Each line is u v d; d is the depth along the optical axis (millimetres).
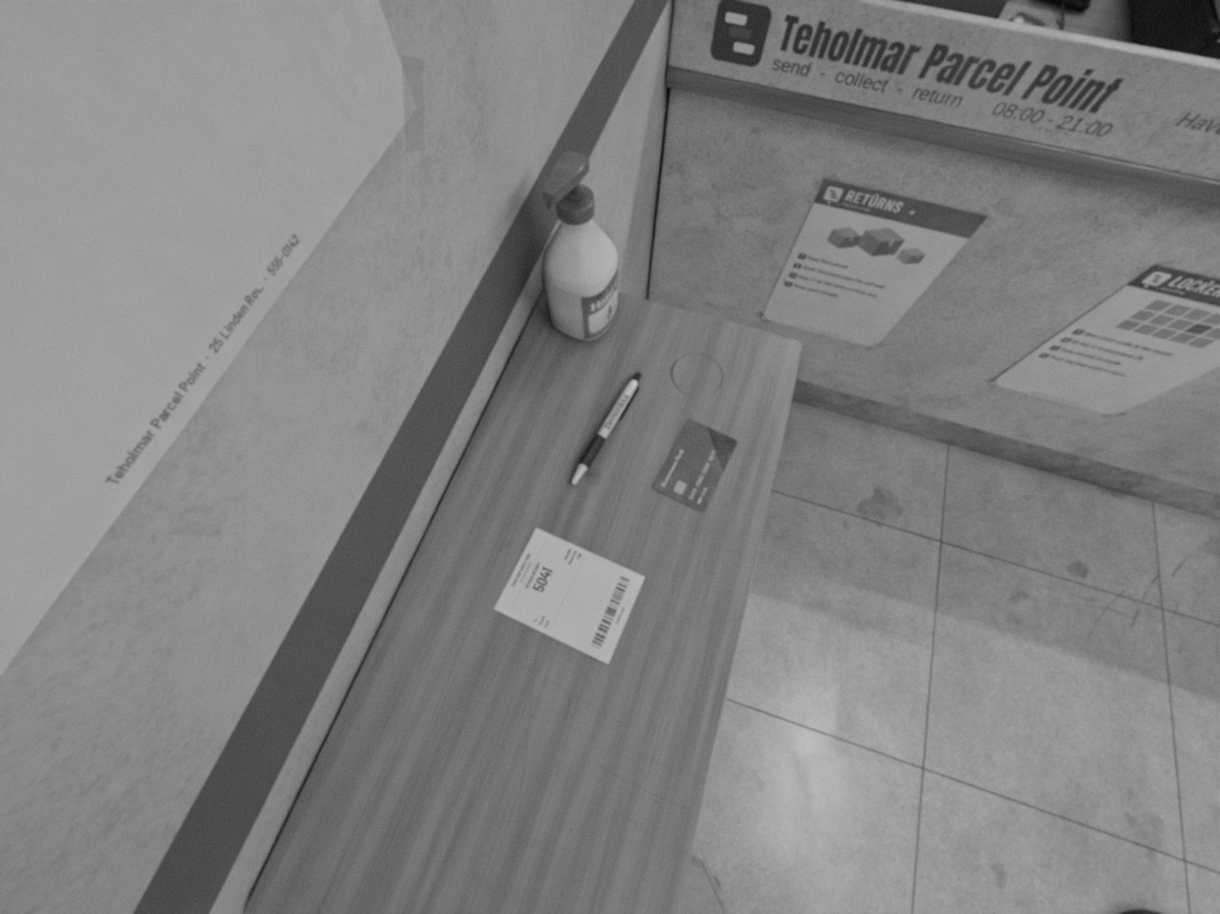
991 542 1454
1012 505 1498
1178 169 735
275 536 282
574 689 415
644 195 978
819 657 1332
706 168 999
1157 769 1238
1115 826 1193
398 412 366
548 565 453
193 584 239
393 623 434
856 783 1223
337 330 281
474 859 370
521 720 406
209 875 315
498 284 463
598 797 386
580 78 505
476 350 459
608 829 378
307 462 290
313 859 370
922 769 1235
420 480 430
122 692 220
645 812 382
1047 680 1314
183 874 292
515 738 401
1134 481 1449
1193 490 1403
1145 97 676
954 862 1164
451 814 381
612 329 553
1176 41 760
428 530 465
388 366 337
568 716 407
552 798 385
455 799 385
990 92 724
